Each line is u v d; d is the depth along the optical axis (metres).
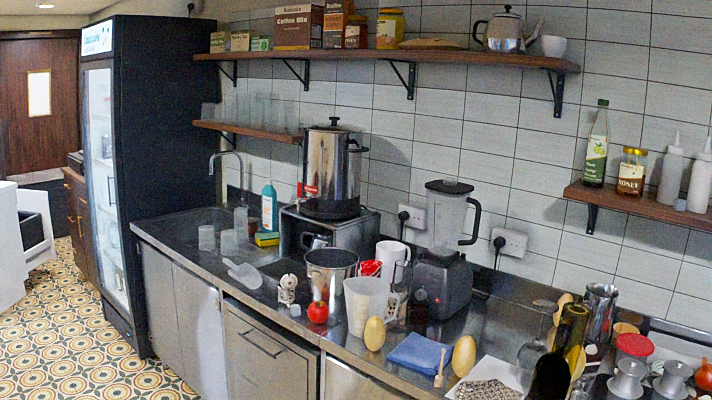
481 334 1.323
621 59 1.159
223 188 2.603
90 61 2.174
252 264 1.753
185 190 2.407
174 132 2.282
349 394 1.297
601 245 1.293
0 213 2.653
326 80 1.930
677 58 1.047
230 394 1.803
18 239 2.862
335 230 1.588
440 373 1.072
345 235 1.634
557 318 1.336
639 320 1.227
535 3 1.298
